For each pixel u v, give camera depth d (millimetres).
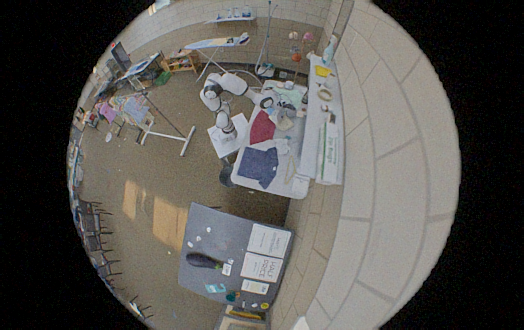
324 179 491
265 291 778
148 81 2447
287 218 1498
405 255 132
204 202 1670
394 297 77
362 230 333
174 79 2368
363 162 427
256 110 1203
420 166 163
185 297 1206
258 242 898
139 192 1644
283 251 881
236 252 872
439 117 82
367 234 303
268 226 935
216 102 836
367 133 421
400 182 229
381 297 118
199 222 922
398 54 162
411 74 143
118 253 1218
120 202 1553
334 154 521
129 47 1183
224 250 872
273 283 803
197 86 2254
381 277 166
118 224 1422
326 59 749
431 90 82
